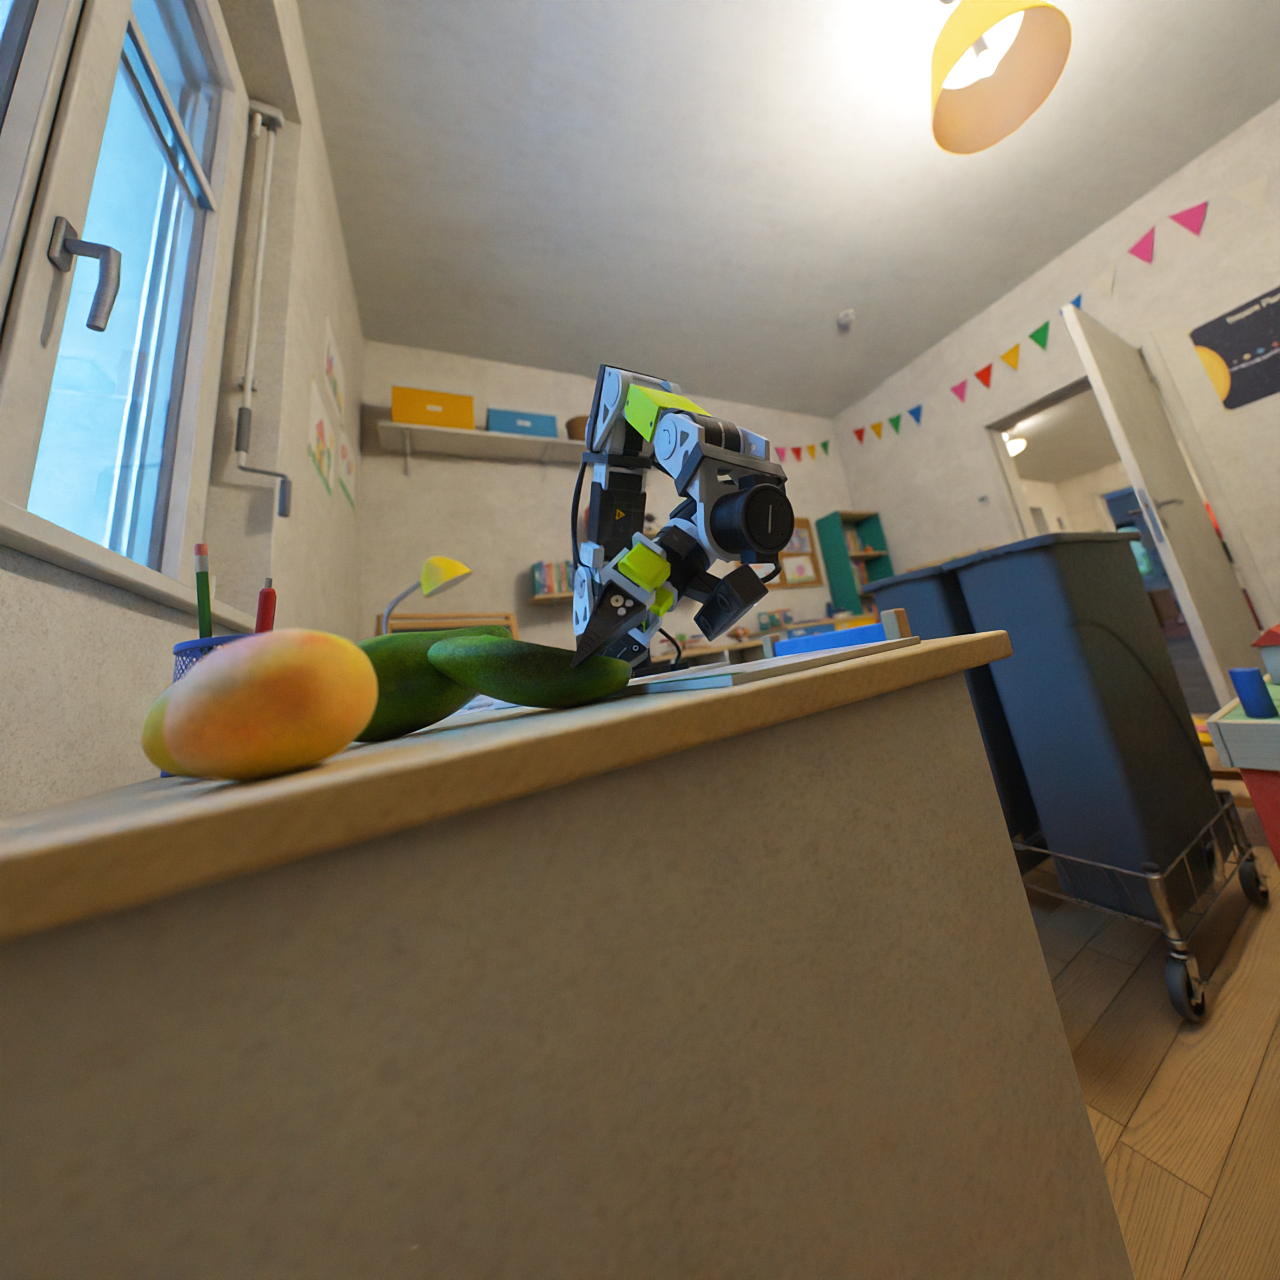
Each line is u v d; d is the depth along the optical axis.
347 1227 0.149
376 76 1.595
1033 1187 0.284
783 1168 0.218
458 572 1.164
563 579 2.710
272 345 1.250
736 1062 0.221
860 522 4.378
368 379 2.654
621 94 1.770
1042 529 6.637
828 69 1.806
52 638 0.473
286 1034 0.154
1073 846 0.973
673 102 1.825
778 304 3.013
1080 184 2.510
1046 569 0.995
